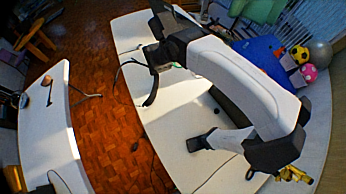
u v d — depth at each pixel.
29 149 0.276
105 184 0.859
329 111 0.396
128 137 1.099
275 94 0.097
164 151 0.461
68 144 0.380
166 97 0.549
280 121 0.085
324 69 0.816
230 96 0.146
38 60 1.190
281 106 0.089
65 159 0.347
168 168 0.436
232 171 0.460
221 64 0.127
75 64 1.297
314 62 0.868
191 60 0.160
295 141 0.066
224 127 0.535
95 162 0.926
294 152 0.066
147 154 1.069
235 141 0.206
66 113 0.440
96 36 1.548
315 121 0.486
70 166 0.343
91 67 1.318
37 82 0.437
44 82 0.406
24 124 0.311
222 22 2.079
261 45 1.330
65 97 0.470
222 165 0.463
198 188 0.410
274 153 0.092
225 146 0.267
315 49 0.775
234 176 0.451
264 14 1.176
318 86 0.740
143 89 0.547
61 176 0.304
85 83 1.222
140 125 1.164
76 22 1.689
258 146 0.121
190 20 0.796
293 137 0.069
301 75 0.950
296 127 0.073
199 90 0.587
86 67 1.307
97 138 1.027
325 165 0.212
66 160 0.347
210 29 1.185
